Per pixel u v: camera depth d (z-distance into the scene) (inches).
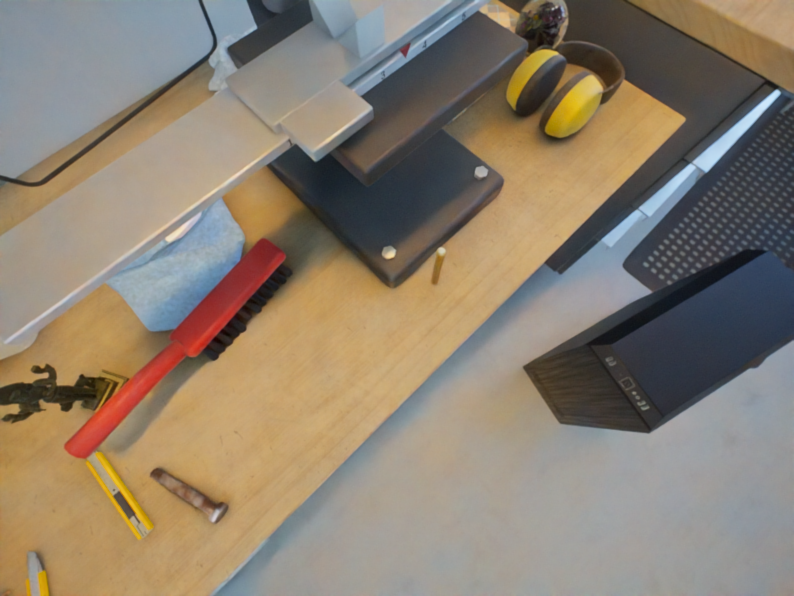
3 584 14.73
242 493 15.57
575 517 41.86
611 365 29.11
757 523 41.15
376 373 17.06
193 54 23.76
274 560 41.34
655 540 40.90
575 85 18.37
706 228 53.00
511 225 19.41
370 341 17.57
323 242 19.41
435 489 43.22
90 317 18.40
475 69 11.91
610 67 21.63
